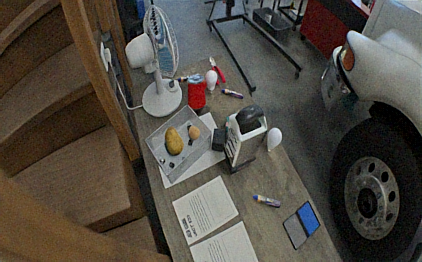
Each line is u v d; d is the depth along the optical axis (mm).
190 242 570
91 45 349
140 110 857
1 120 365
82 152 556
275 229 596
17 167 455
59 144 547
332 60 1243
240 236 584
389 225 712
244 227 600
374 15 1010
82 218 440
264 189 677
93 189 493
